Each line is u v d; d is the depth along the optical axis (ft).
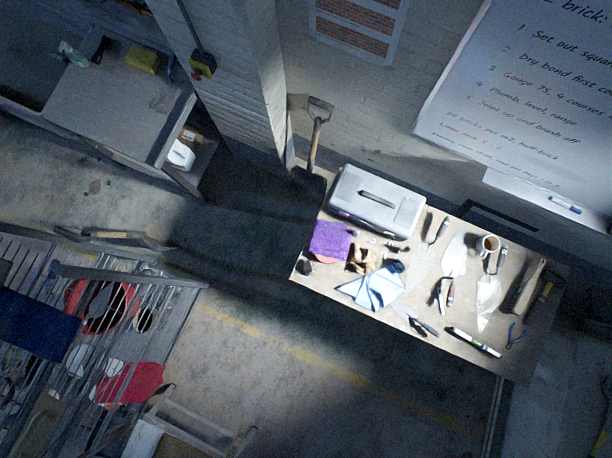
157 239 9.213
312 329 8.919
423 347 8.860
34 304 4.336
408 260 6.674
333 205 6.244
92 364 8.820
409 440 8.585
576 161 4.784
